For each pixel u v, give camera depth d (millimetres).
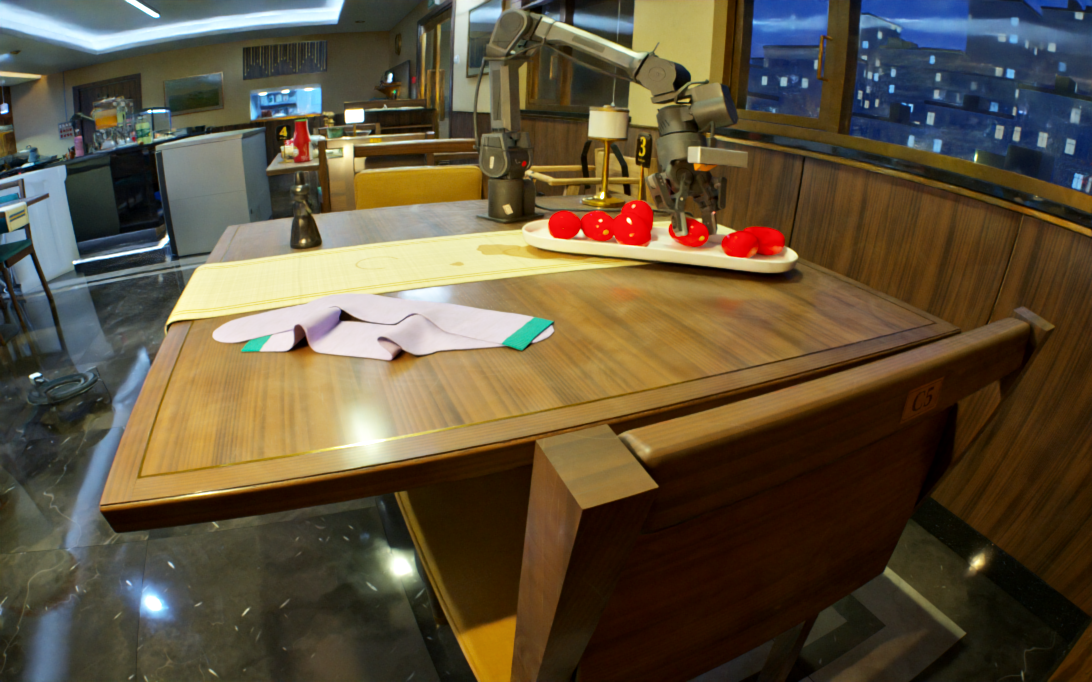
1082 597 739
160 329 2101
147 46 5075
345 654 839
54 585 804
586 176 2068
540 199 1205
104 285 2650
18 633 652
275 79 6797
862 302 676
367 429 379
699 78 1661
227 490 304
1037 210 814
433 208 1092
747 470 202
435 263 739
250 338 499
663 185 754
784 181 1445
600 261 769
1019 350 316
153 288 2597
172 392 401
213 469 318
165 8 4052
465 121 4083
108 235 3475
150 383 411
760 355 515
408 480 357
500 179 951
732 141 1589
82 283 2690
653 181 756
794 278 752
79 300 2417
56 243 2776
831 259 1359
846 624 923
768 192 1514
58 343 1910
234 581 958
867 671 803
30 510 991
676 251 729
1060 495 823
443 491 684
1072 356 792
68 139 5668
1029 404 894
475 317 559
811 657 855
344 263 735
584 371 474
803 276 764
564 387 447
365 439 367
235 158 3008
